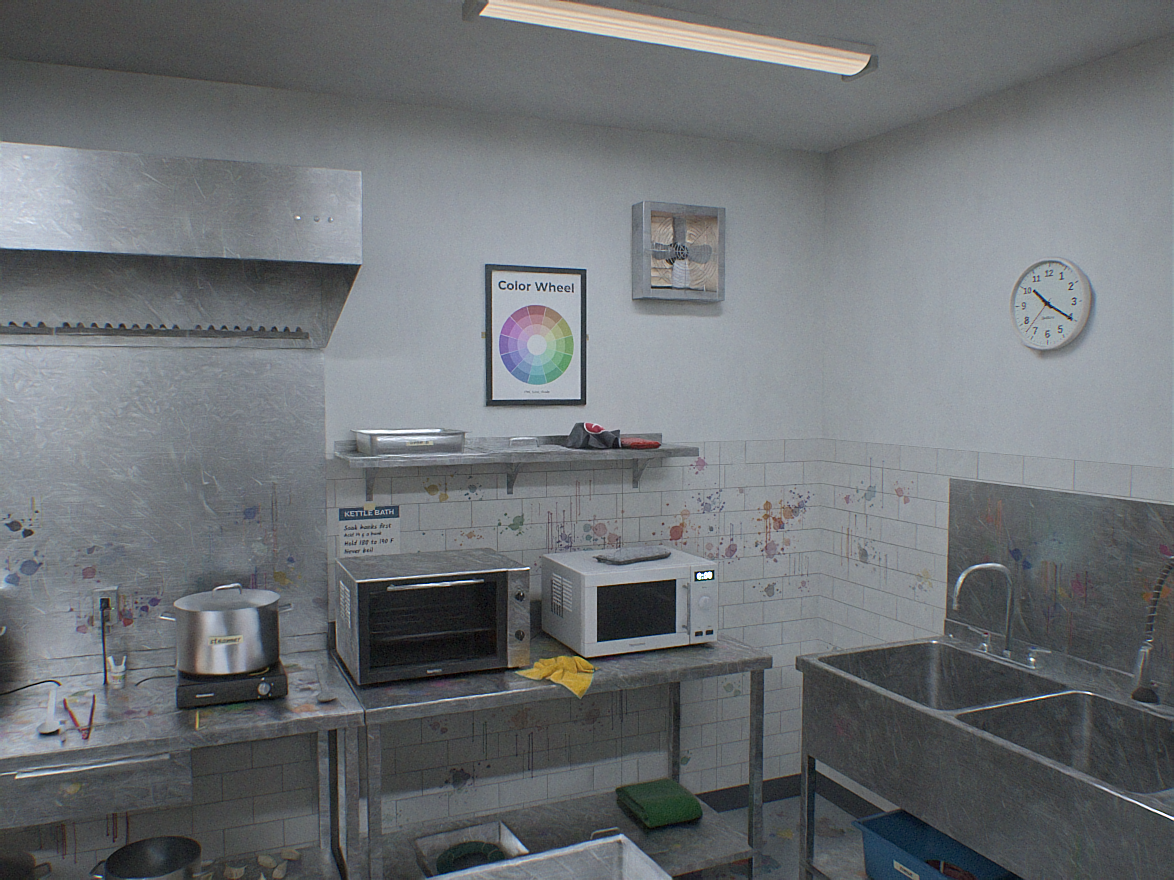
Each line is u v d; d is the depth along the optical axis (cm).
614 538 381.8
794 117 357.8
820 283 415.8
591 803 372.8
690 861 327.0
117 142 303.5
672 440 390.6
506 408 361.2
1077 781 224.0
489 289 353.9
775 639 415.9
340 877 315.6
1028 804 238.0
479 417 357.1
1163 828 204.0
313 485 333.3
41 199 226.6
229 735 260.2
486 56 291.2
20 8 250.5
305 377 330.2
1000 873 284.3
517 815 362.2
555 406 369.1
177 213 238.8
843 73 287.1
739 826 396.1
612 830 348.3
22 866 271.8
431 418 349.8
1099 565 293.5
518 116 356.8
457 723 359.6
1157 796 213.2
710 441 397.7
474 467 356.8
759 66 300.1
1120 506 286.4
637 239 373.8
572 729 379.0
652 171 380.3
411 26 266.3
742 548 406.4
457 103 340.5
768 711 416.5
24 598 299.1
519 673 309.1
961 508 345.3
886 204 378.9
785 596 416.7
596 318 374.0
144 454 311.0
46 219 227.2
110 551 308.4
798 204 409.0
